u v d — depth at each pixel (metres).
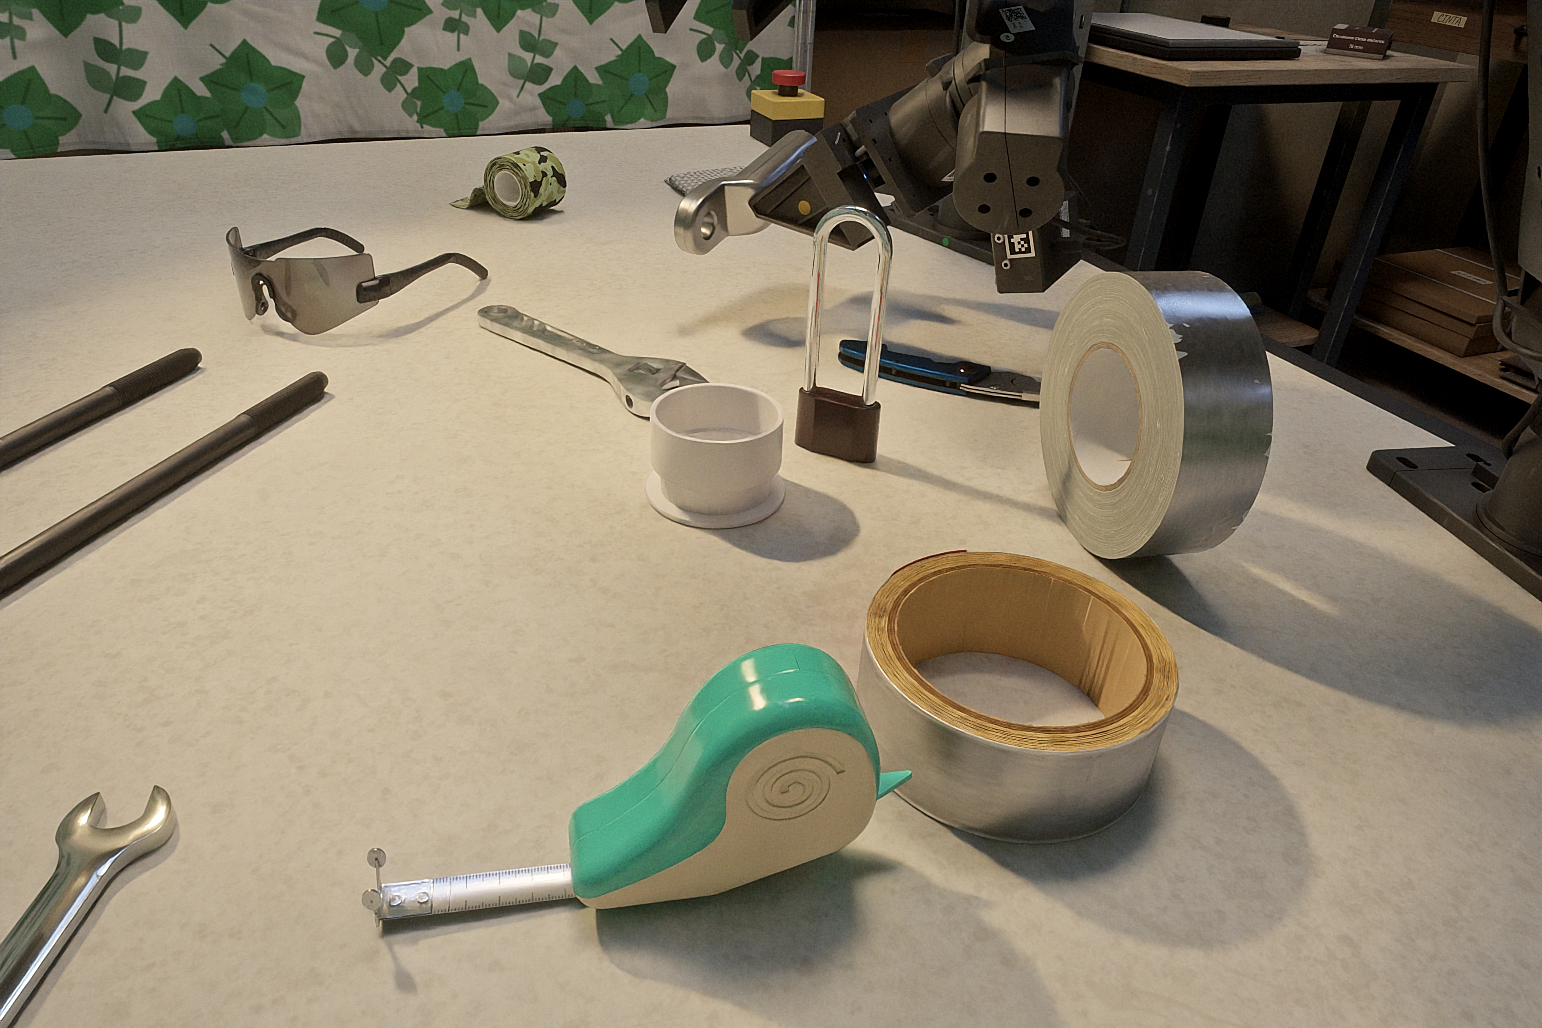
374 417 0.579
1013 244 0.613
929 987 0.295
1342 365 2.551
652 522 0.499
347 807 0.341
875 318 0.518
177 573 0.446
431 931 0.303
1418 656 0.437
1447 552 0.509
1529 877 0.338
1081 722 0.393
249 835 0.329
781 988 0.293
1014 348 0.710
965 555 0.409
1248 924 0.318
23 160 1.017
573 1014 0.283
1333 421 0.634
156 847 0.322
